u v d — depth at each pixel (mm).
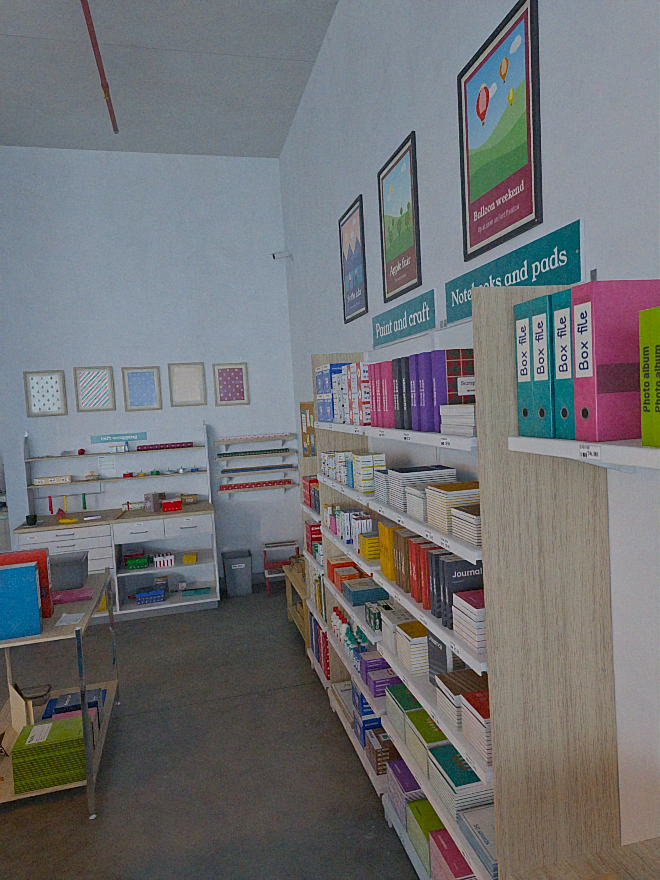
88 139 5357
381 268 3284
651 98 1412
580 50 1634
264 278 6005
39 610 2758
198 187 5812
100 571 5208
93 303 5643
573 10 1652
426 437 1853
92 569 5173
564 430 1370
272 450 5990
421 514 1989
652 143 1416
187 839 2596
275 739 3302
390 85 2970
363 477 2655
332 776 2955
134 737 3415
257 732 3383
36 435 5585
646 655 1554
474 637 1676
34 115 4892
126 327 5722
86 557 3612
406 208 2856
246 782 2950
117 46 4033
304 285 5247
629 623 1604
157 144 5523
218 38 4000
